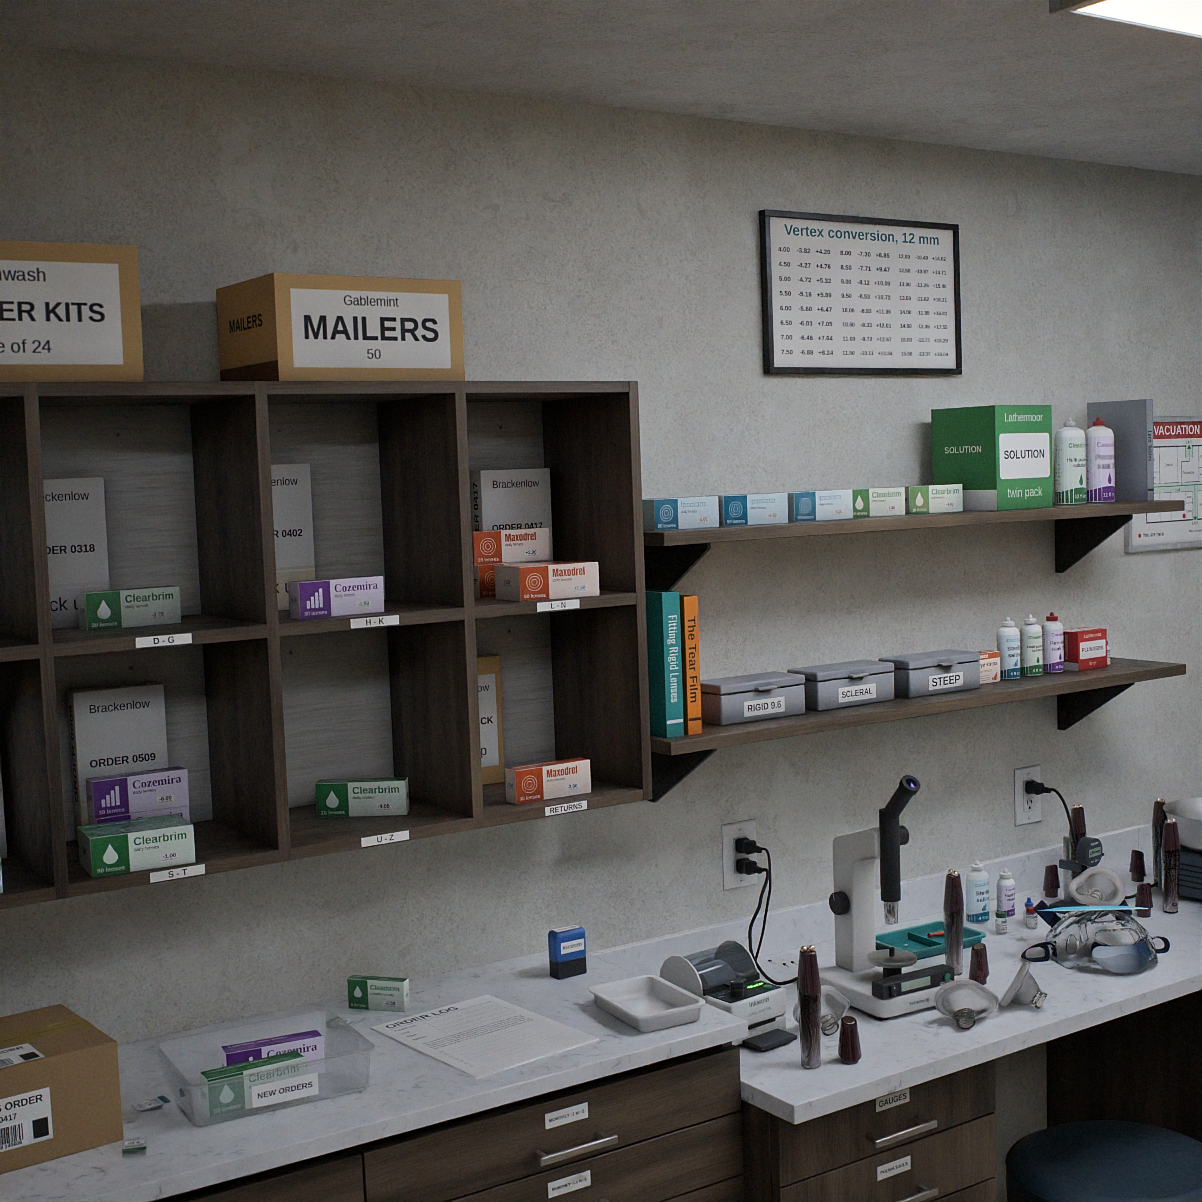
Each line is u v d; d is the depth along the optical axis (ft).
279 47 7.628
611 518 8.463
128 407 7.702
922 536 10.643
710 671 9.728
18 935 7.554
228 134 7.945
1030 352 11.134
